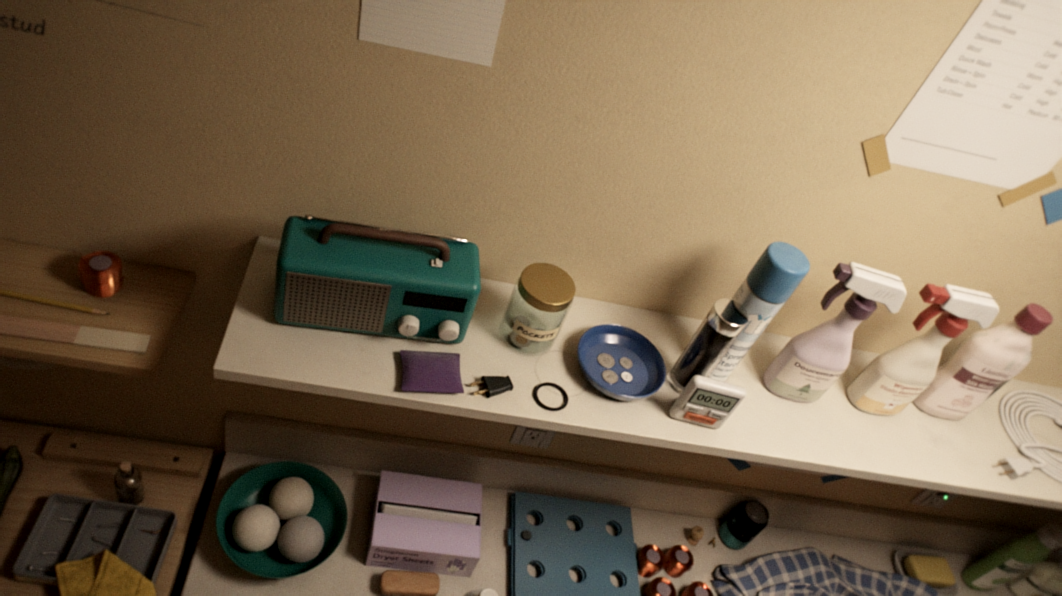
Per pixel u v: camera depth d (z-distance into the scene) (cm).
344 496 134.1
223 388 123.9
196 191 95.0
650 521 147.0
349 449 133.3
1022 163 91.6
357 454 134.5
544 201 96.0
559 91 84.9
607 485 142.0
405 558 125.0
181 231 99.7
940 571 151.4
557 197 95.6
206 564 120.5
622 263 103.7
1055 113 86.7
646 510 148.4
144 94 85.2
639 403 97.9
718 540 148.1
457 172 92.8
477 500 131.9
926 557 152.9
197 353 117.6
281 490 124.1
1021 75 83.2
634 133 88.8
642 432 94.8
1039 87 84.3
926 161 91.4
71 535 118.8
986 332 102.2
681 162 91.7
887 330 113.5
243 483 126.0
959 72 83.0
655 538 144.8
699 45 80.9
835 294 93.1
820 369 100.0
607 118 87.3
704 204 96.4
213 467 141.2
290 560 120.8
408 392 89.7
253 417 128.5
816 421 104.0
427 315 90.9
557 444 135.6
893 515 150.6
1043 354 117.5
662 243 101.1
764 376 106.2
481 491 133.2
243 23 79.2
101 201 96.2
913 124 87.7
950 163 91.6
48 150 90.6
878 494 147.8
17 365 119.4
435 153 90.8
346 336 92.8
